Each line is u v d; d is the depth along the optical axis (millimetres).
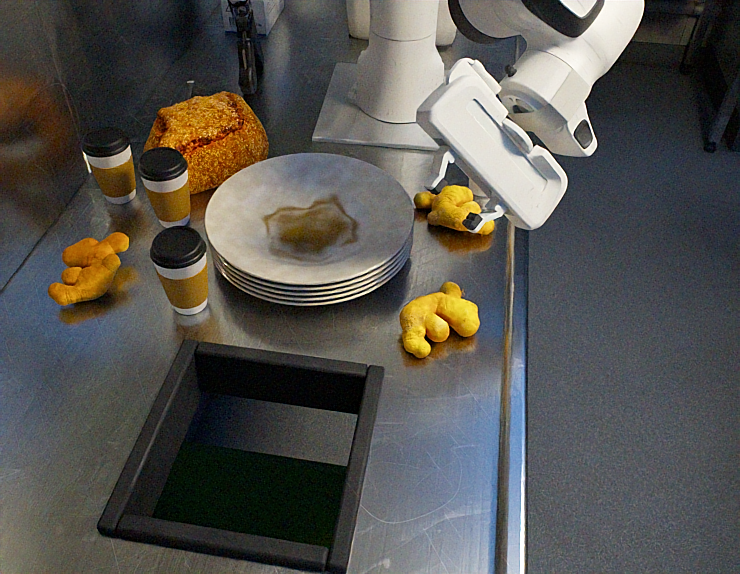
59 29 989
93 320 897
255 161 1100
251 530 1207
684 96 3087
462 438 777
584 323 2125
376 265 882
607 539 1641
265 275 868
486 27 820
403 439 775
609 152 2775
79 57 1048
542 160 797
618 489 1732
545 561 1602
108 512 698
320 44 1448
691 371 1997
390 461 755
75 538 692
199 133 1060
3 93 888
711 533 1655
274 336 881
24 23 912
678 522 1673
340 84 1315
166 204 984
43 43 957
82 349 863
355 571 671
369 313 910
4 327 887
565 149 833
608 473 1763
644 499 1714
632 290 2227
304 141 1193
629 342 2072
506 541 675
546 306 2174
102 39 1106
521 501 704
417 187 1104
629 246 2377
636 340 2078
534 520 1672
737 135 2737
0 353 857
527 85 764
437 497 726
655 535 1649
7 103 898
